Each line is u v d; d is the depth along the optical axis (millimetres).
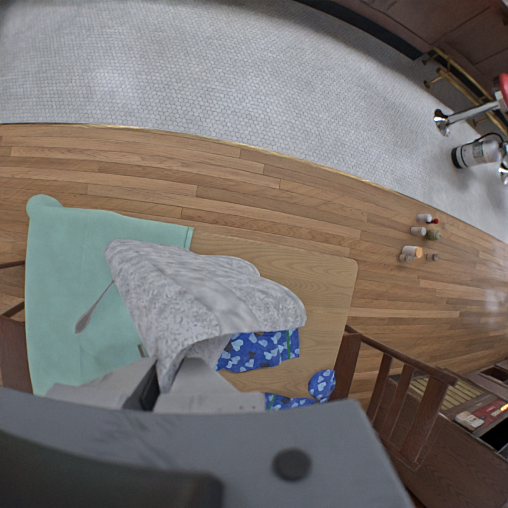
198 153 1159
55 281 412
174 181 1149
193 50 1079
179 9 1018
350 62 1281
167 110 1098
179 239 458
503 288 1952
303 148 1270
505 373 1721
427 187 1501
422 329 1624
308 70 1228
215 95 1139
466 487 664
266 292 166
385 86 1354
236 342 499
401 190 1444
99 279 433
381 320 1505
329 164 1312
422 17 956
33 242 392
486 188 1710
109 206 1092
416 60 1406
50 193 1011
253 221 1252
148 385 80
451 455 831
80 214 413
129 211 1117
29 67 866
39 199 428
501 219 1824
